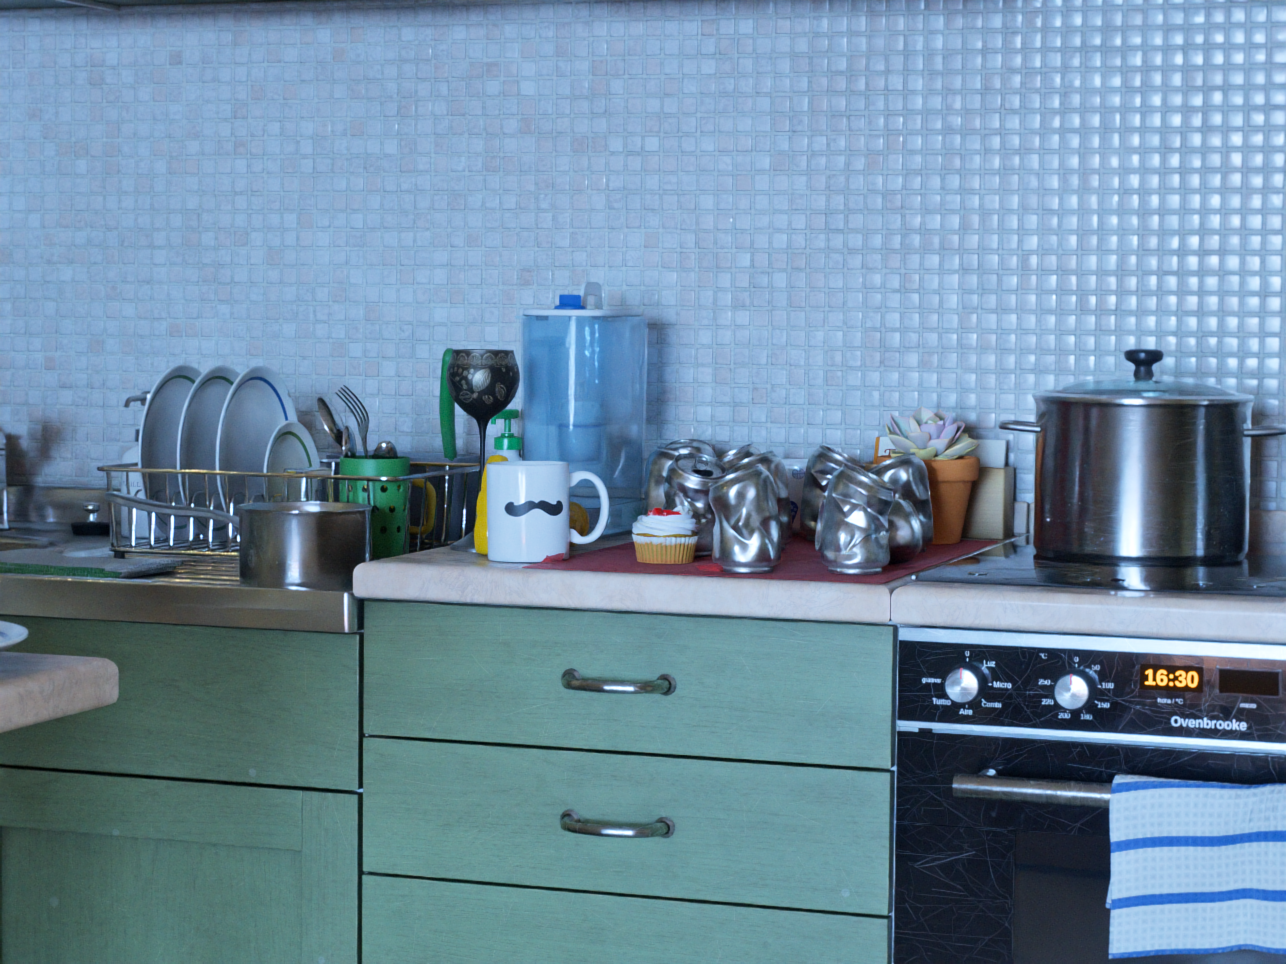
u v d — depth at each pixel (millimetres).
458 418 3389
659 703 2692
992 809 2589
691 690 2680
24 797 2931
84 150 3537
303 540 2858
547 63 3325
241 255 3472
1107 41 3106
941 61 3169
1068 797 2504
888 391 3210
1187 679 2523
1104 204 3117
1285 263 3056
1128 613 2516
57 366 3568
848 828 2636
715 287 3273
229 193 3474
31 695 1923
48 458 3580
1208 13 3068
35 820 2928
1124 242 3112
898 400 3207
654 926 2706
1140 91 3097
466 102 3363
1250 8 3054
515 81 3340
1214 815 2452
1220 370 3086
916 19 3175
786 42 3227
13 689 1903
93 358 3549
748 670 2660
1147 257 3104
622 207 3305
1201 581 2587
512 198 3349
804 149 3227
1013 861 2585
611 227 3310
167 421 3205
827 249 3226
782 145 3235
